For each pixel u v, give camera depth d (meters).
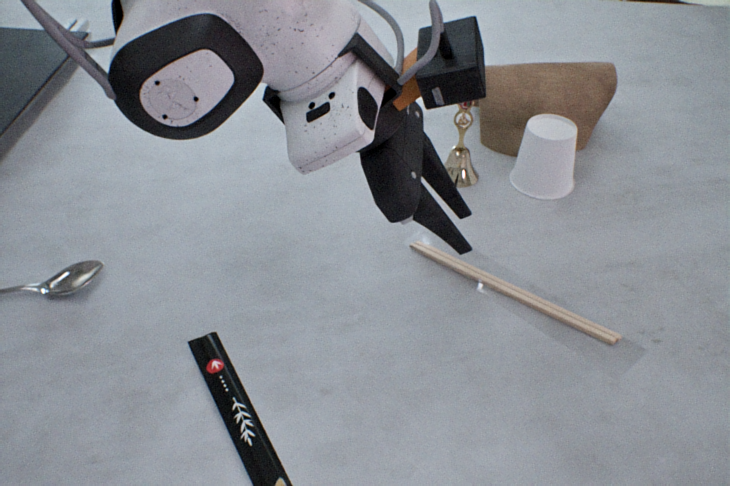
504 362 0.708
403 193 0.604
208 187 0.910
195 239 0.837
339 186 0.915
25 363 0.700
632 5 1.330
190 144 0.980
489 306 0.763
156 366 0.699
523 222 0.866
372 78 0.568
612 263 0.815
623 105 1.068
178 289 0.777
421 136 0.667
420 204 0.636
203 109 0.551
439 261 0.809
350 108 0.543
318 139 0.549
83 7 1.297
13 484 0.606
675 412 0.666
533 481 0.613
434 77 0.560
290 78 0.561
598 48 1.202
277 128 1.012
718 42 1.223
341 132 0.540
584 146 0.980
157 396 0.673
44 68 1.054
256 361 0.705
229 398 0.667
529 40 1.221
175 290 0.776
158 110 0.552
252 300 0.766
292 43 0.542
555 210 0.884
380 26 1.254
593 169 0.948
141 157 0.957
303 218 0.867
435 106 0.579
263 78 0.563
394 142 0.615
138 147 0.974
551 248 0.832
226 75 0.537
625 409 0.668
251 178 0.925
